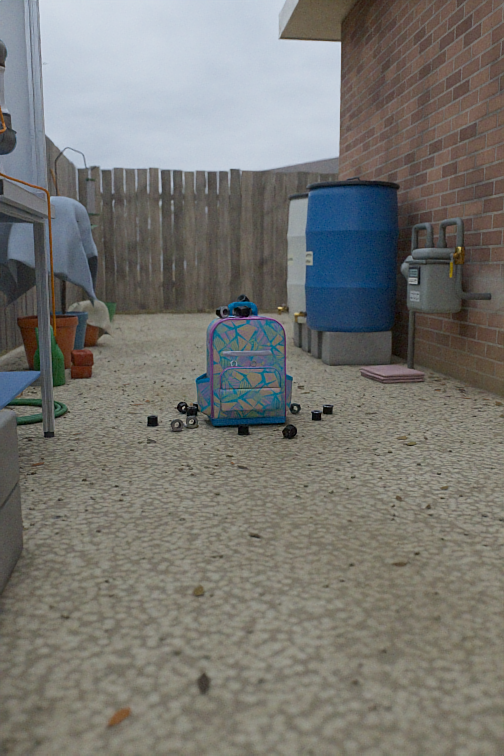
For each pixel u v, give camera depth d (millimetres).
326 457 2180
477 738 881
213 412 2566
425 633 1133
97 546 1485
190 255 8991
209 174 8865
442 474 2003
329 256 4150
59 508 1719
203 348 5092
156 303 9024
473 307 3487
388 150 4738
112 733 890
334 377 3760
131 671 1026
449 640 1112
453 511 1699
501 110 3160
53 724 907
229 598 1253
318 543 1502
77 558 1424
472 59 3441
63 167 7498
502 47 3138
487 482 1929
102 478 1962
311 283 4280
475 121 3422
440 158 3860
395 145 4594
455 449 2277
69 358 4068
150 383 3562
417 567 1383
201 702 953
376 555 1440
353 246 4094
